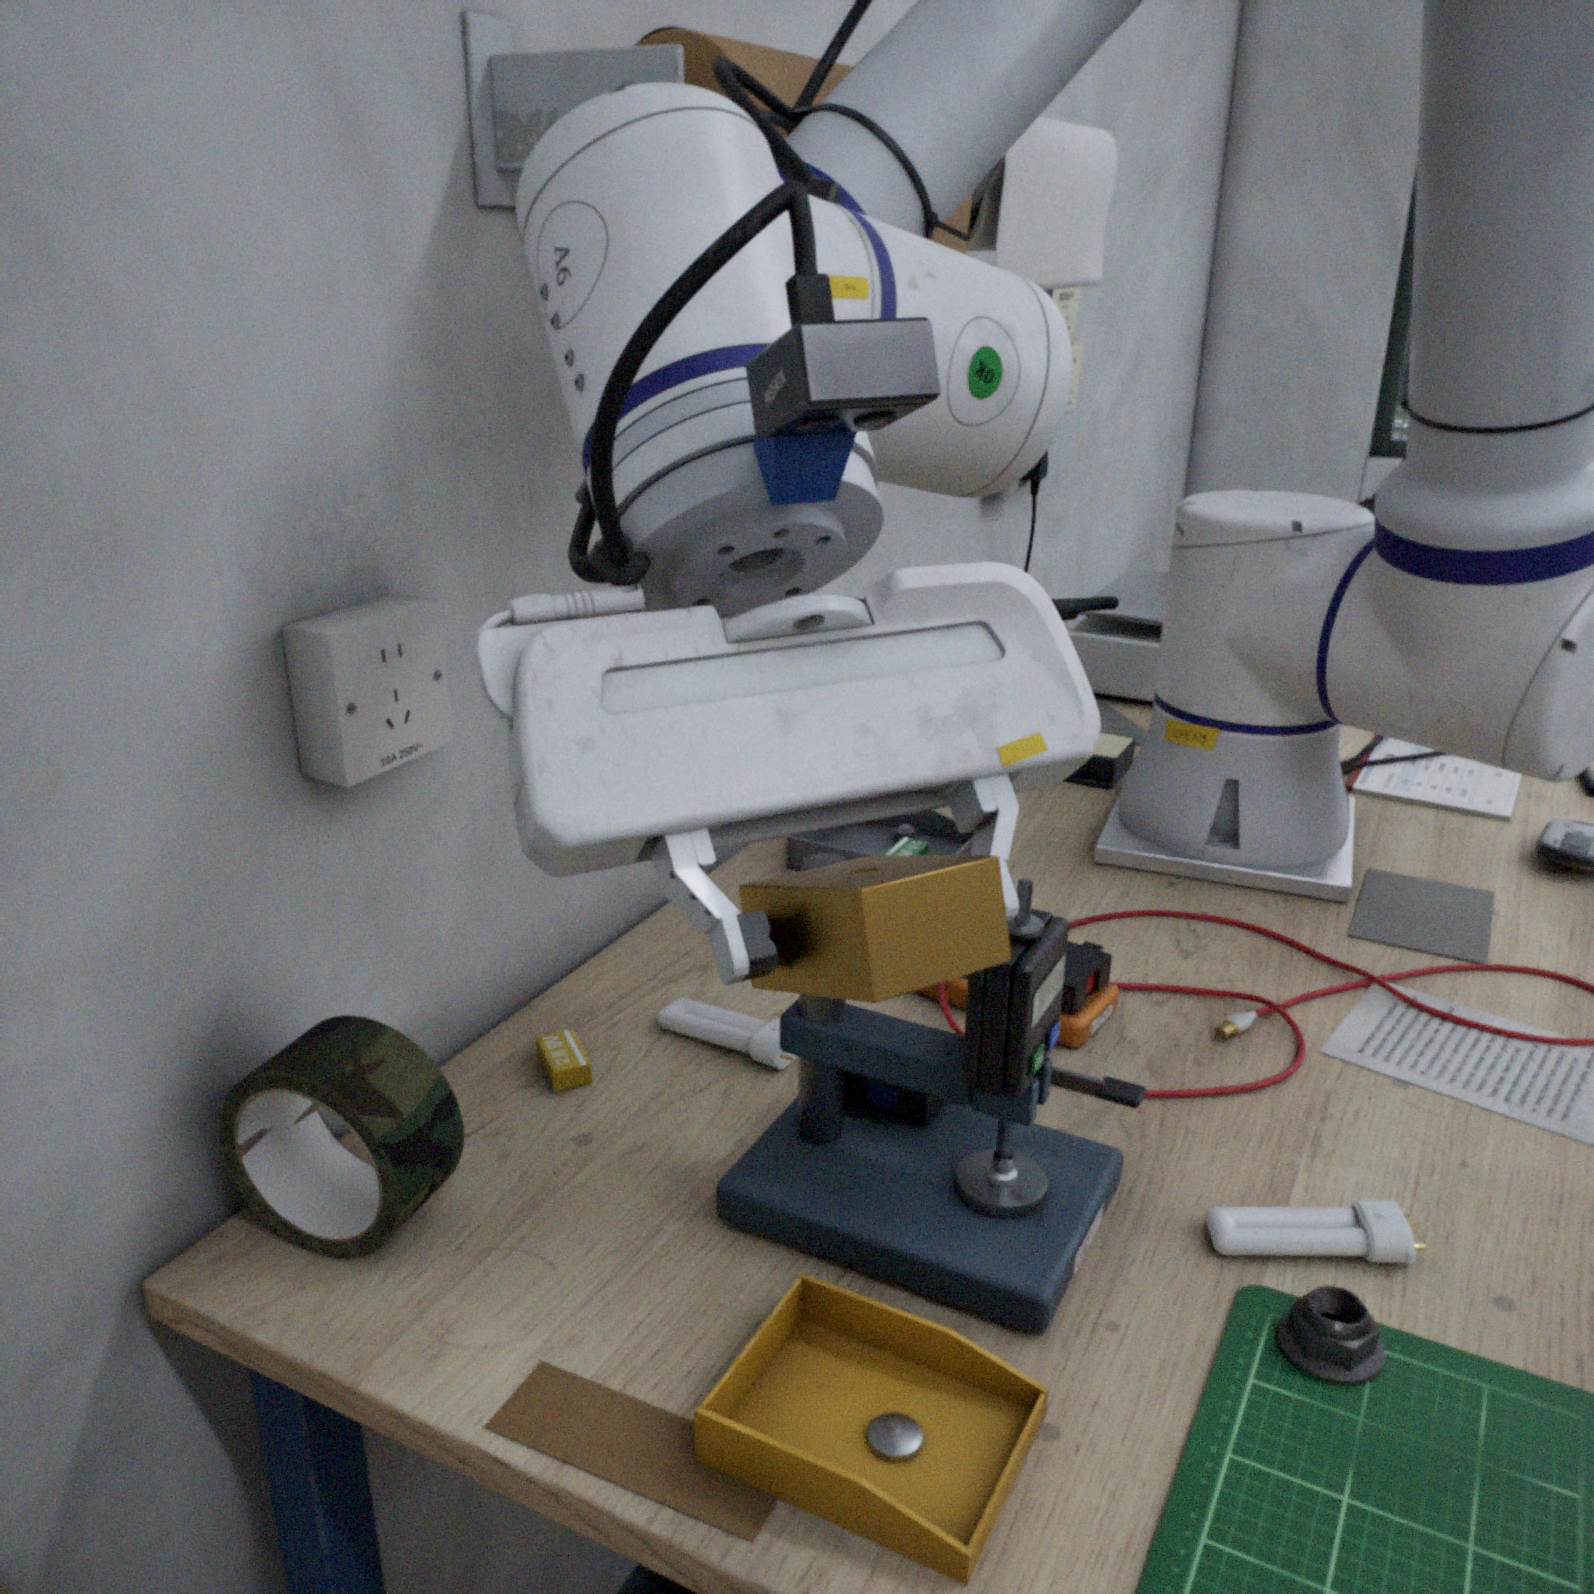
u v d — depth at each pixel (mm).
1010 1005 679
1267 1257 754
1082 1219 736
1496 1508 603
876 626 470
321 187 712
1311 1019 982
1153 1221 780
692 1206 788
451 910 914
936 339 543
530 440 895
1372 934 1098
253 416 701
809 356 378
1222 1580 570
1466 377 904
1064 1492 612
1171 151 2069
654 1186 804
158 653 678
